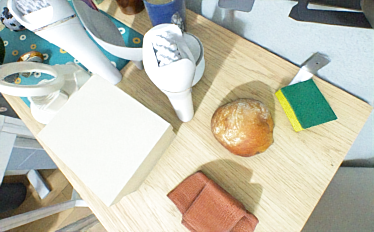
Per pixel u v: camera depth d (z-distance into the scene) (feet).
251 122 0.706
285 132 0.874
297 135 0.862
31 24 0.576
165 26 0.439
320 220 1.314
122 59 1.158
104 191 0.612
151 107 1.011
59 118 0.737
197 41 0.832
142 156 0.638
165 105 1.005
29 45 1.311
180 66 0.396
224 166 0.853
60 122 0.729
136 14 1.289
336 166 0.796
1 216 3.788
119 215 0.834
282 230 0.738
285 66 0.999
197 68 0.825
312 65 0.911
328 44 0.829
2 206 3.399
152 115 0.690
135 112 0.703
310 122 0.796
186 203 0.774
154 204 0.832
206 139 0.909
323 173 0.792
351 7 0.233
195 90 1.015
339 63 0.864
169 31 0.455
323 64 0.865
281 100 0.906
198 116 0.958
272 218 0.757
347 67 0.853
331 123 0.862
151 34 0.446
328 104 0.816
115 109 0.719
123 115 0.705
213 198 0.727
